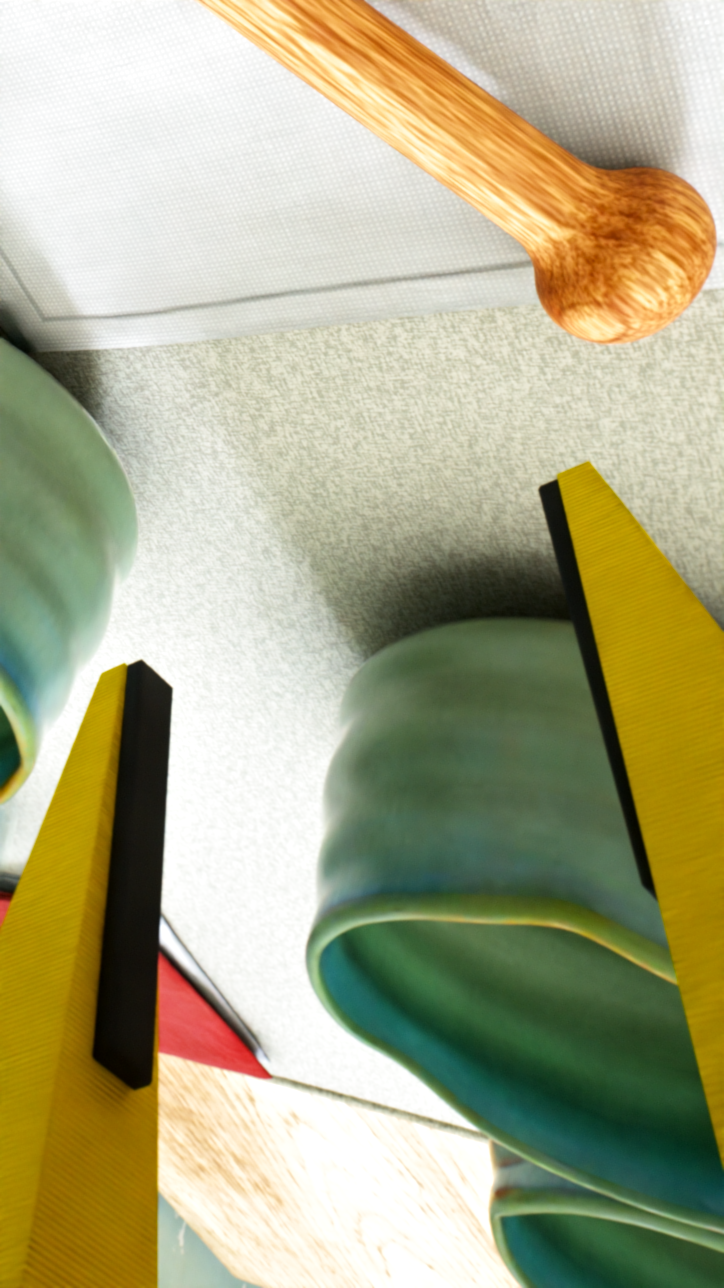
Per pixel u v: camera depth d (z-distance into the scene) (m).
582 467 0.109
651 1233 0.392
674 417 0.264
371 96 0.210
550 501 0.108
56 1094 0.095
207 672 0.390
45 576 0.279
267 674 0.379
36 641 0.276
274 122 0.250
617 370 0.261
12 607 0.271
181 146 0.262
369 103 0.211
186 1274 0.765
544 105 0.227
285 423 0.308
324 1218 0.663
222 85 0.249
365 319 0.274
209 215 0.271
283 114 0.248
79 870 0.109
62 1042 0.098
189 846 0.467
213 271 0.280
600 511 0.104
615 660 0.093
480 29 0.222
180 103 0.255
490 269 0.253
